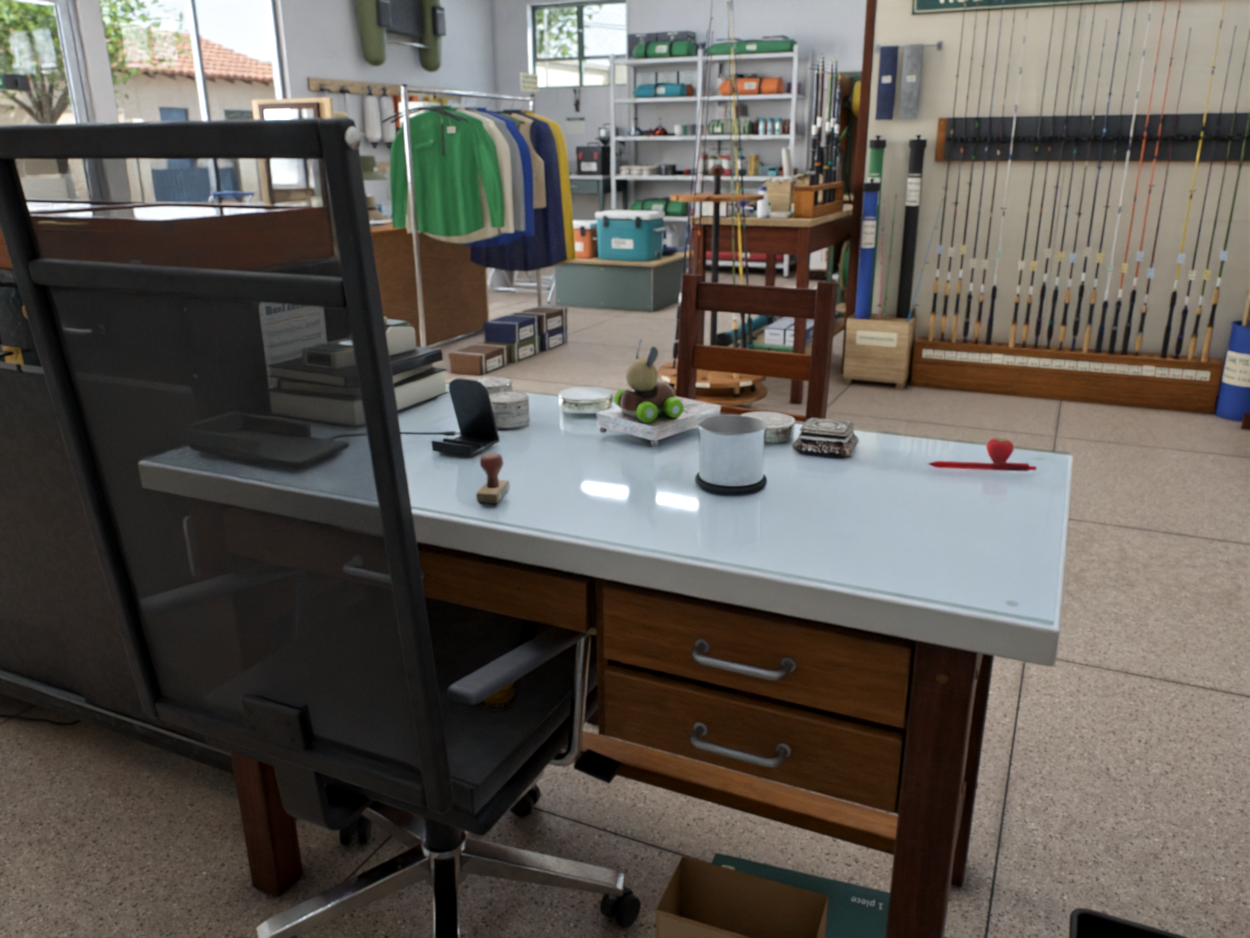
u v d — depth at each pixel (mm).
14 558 1895
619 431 1450
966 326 4750
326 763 1116
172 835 1734
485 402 1401
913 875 1055
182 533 1090
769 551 1063
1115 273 4486
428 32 8737
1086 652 2336
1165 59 4164
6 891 1606
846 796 1062
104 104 6198
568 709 1333
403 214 5128
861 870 1640
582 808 1798
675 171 9202
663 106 9453
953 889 1597
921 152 4605
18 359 1669
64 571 1815
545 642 1191
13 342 1634
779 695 1061
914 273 4868
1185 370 4358
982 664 1469
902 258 4783
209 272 903
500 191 5090
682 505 1200
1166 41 4144
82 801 1826
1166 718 2067
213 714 1198
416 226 4894
